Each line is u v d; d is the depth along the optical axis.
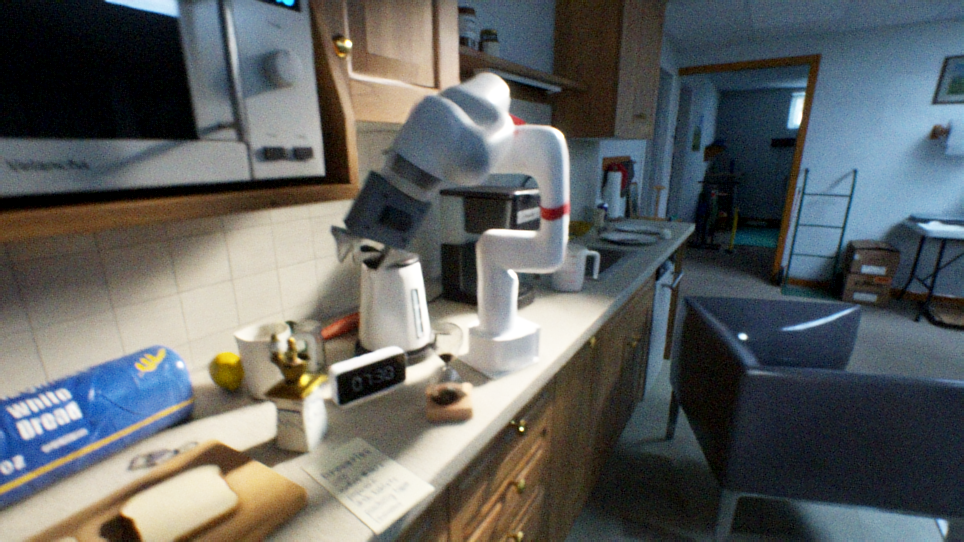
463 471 0.784
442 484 0.641
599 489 1.803
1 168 0.372
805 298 4.051
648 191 4.777
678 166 5.721
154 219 0.463
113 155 0.434
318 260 1.141
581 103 2.067
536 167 0.733
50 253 0.706
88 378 0.639
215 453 0.634
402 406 0.782
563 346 1.013
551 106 2.152
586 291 1.402
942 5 3.153
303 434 0.656
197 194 0.532
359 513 0.550
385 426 0.725
